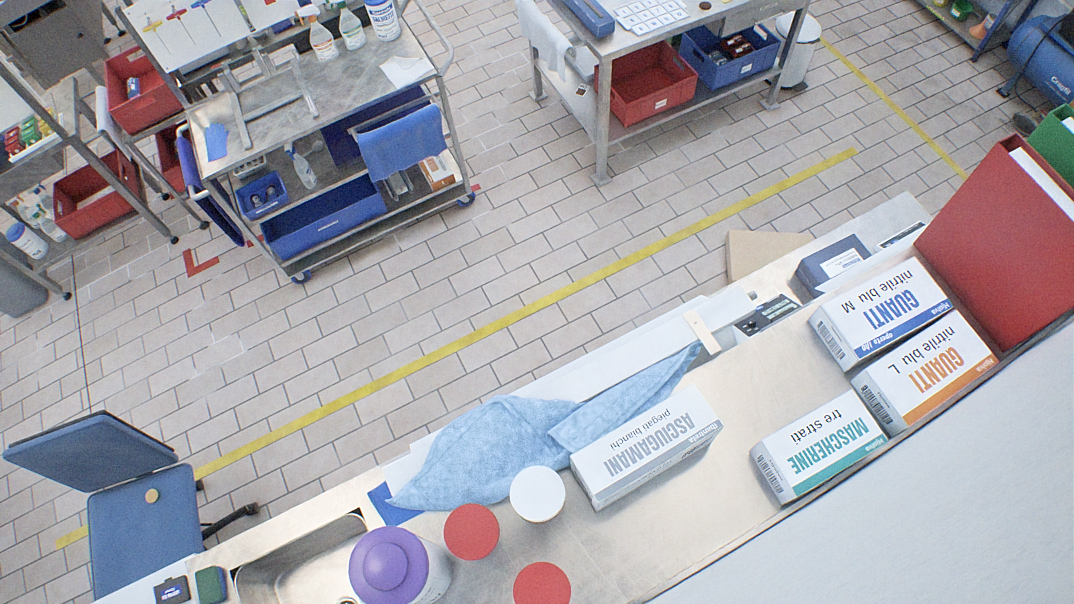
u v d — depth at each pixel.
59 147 2.284
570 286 2.819
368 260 2.955
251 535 1.532
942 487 0.351
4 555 2.394
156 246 3.095
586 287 2.811
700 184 3.029
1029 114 3.141
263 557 1.516
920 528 0.285
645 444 0.925
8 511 2.487
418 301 2.836
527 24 2.640
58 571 2.358
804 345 1.089
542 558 0.960
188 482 2.058
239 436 2.596
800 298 1.733
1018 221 0.907
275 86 2.334
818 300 1.127
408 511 1.529
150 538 1.962
